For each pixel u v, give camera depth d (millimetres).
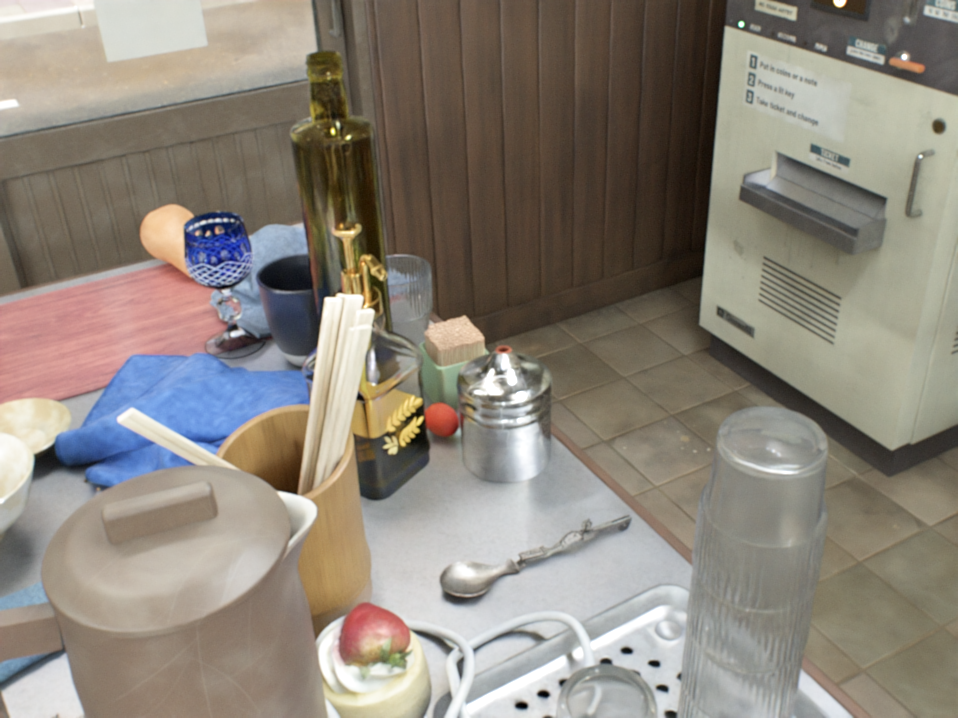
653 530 788
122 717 477
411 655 638
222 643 465
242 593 461
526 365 826
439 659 687
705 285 2592
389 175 2438
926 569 2017
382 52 2286
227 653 469
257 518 494
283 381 925
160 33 2118
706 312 2621
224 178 2318
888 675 1801
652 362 2699
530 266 2771
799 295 2298
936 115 1846
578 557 765
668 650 677
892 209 1996
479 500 826
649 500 2227
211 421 879
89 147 2134
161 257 1185
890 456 2233
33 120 4979
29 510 838
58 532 499
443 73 2382
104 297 1146
